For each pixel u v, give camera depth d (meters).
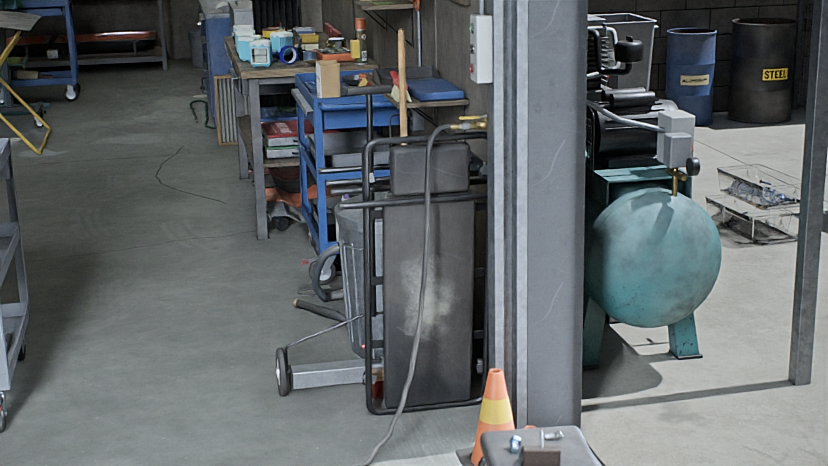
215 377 4.630
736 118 9.143
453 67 4.678
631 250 4.272
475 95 4.375
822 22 4.074
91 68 12.555
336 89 5.390
